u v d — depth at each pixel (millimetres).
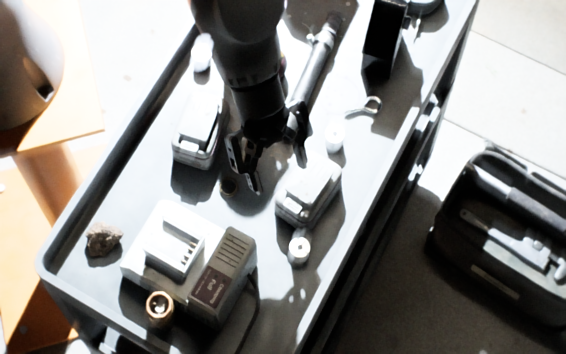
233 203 1546
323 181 1490
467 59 2592
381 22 1531
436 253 2325
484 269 2211
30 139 1602
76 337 2277
